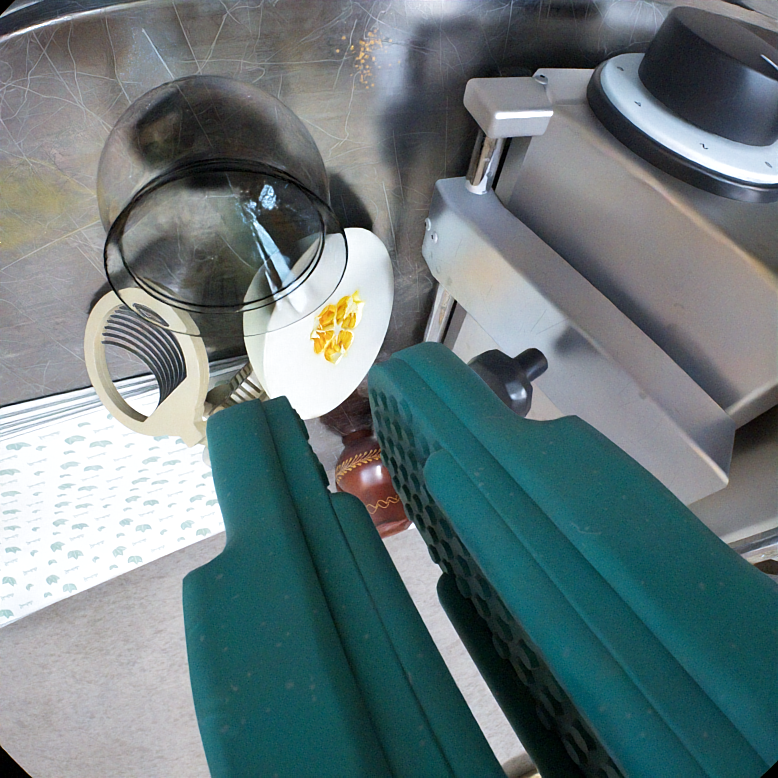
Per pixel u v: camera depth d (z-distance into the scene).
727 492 0.242
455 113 0.289
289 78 0.237
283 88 0.240
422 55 0.249
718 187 0.193
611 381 0.223
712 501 0.253
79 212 0.258
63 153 0.225
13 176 0.223
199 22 0.198
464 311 0.384
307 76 0.239
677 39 0.183
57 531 0.588
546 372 0.261
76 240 0.273
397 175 0.317
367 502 0.635
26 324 0.312
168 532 0.660
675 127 0.197
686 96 0.189
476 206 0.262
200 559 0.707
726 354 0.207
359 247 0.316
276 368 0.291
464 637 0.053
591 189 0.225
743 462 0.240
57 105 0.204
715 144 0.195
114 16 0.181
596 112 0.216
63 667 0.602
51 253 0.273
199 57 0.212
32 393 0.376
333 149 0.284
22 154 0.216
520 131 0.224
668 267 0.211
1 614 0.591
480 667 0.050
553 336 0.242
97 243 0.280
